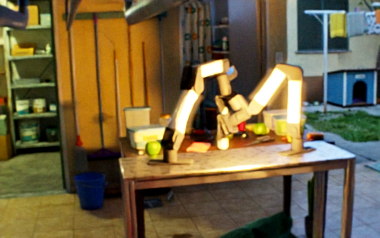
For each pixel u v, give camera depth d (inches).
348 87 335.21
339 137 243.25
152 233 130.61
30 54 222.64
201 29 247.29
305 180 173.43
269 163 80.55
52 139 231.81
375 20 248.32
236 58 202.22
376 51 374.93
